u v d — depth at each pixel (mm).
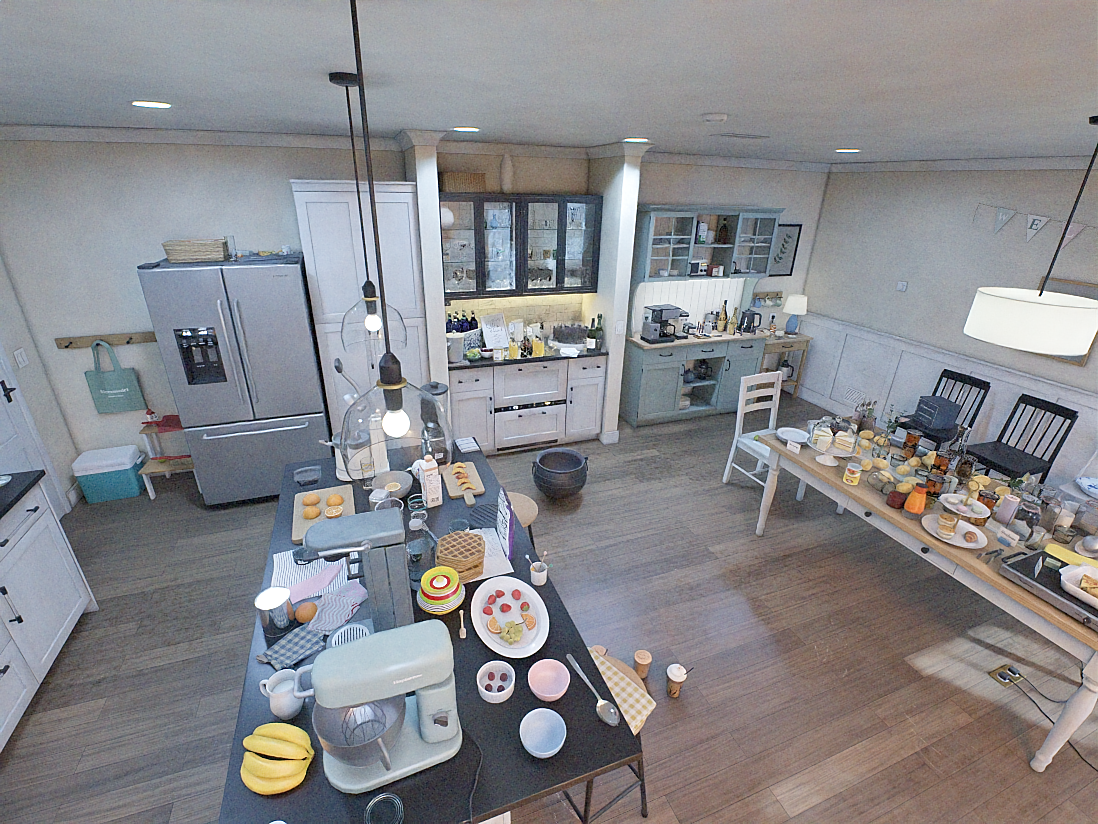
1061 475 3767
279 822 1061
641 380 4930
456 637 1599
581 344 4493
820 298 5628
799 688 2459
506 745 1287
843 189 5191
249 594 2953
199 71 1625
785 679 2505
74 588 2626
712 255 5181
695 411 5366
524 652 1526
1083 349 2104
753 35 1158
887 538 3568
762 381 3967
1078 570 2027
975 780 2058
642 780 1841
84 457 3711
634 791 2017
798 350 5693
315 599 1731
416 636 1183
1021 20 978
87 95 2051
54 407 3642
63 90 1937
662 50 1308
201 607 2849
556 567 3235
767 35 1154
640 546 3444
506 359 4230
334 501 2199
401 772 1192
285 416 3615
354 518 1434
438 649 1153
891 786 2039
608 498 3977
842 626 2823
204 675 2450
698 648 2674
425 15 1080
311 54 1411
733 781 2057
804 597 3027
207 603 2878
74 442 3831
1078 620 1912
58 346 3546
